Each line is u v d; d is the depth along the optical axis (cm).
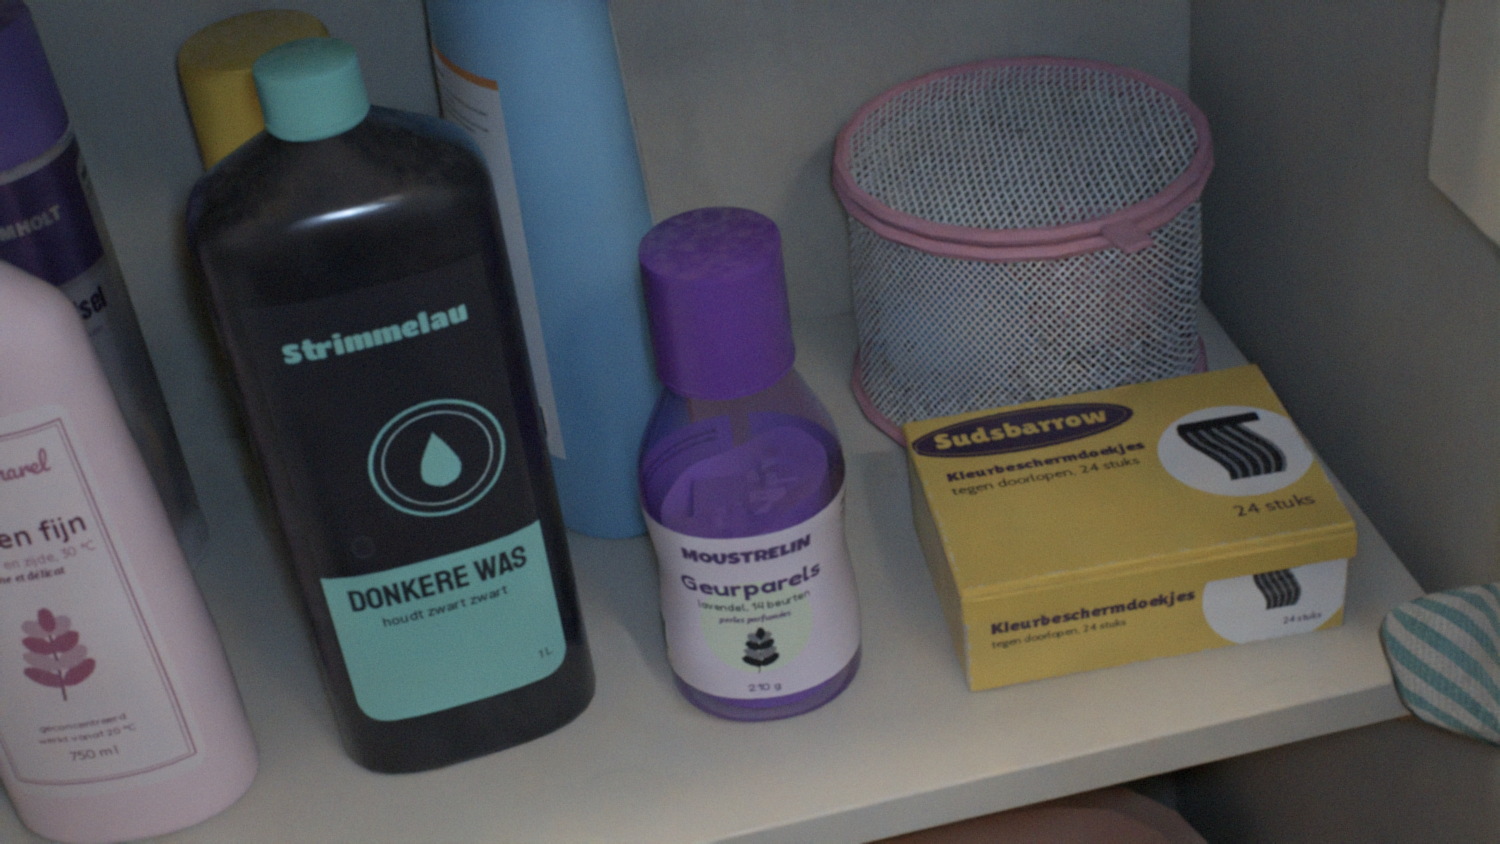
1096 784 69.4
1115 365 78.9
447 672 68.5
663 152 86.3
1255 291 86.9
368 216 58.8
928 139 80.7
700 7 83.0
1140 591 69.3
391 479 63.7
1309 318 81.6
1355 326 77.3
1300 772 93.9
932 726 70.2
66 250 72.5
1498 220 59.1
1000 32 86.5
